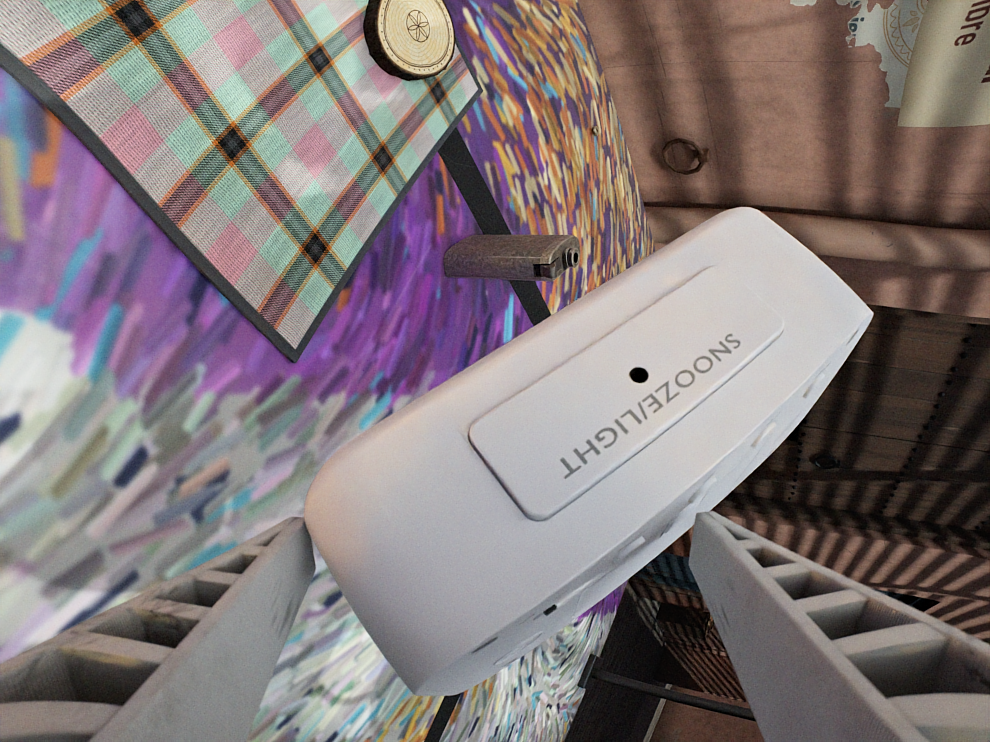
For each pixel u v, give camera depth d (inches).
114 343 7.97
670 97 36.84
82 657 2.14
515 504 3.53
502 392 3.98
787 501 88.59
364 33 11.41
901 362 51.01
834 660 2.06
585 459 3.58
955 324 43.22
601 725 176.57
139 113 7.46
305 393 11.94
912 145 29.92
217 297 9.74
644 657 215.77
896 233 33.38
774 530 92.12
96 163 7.14
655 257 4.61
